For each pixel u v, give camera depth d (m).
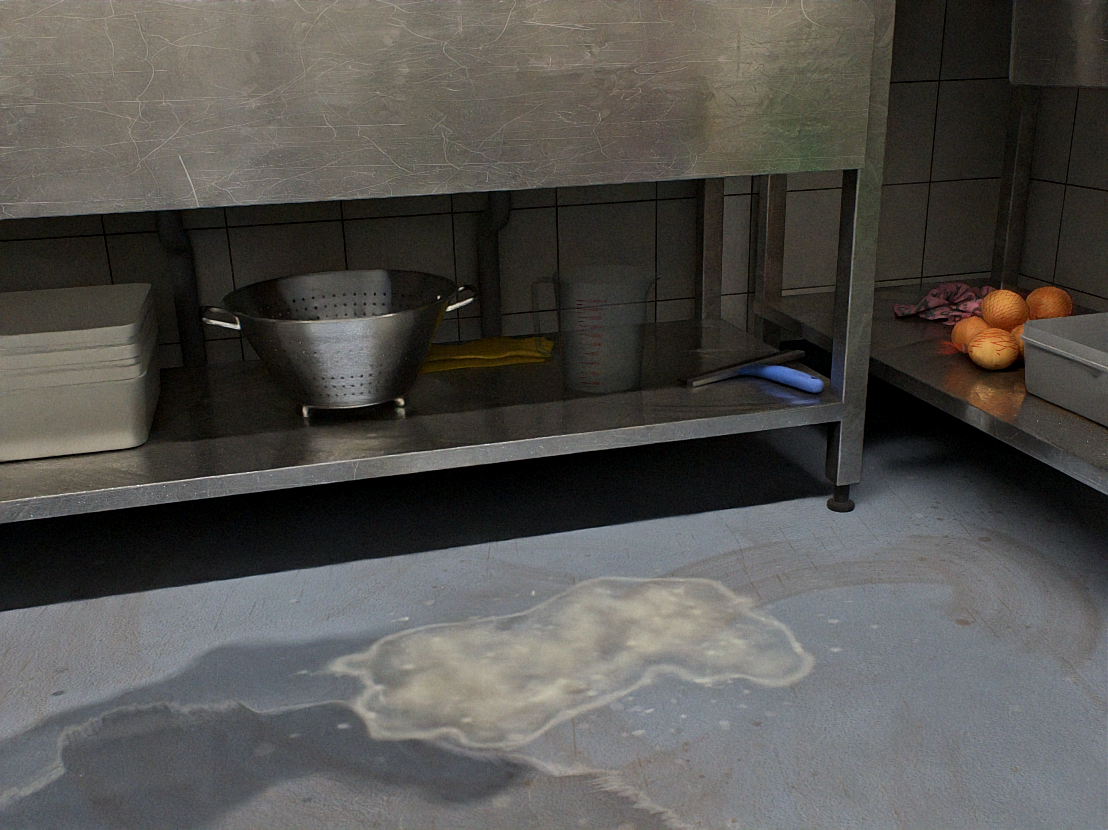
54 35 1.139
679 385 1.666
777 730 1.122
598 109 1.316
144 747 1.122
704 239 2.010
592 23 1.282
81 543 1.596
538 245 2.027
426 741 1.119
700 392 1.630
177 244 1.701
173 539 1.601
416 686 1.215
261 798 1.041
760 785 1.040
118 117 1.179
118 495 1.333
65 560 1.543
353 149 1.255
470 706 1.176
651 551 1.523
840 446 1.593
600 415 1.540
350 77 1.230
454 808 1.020
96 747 1.124
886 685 1.195
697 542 1.546
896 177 2.181
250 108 1.212
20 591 1.458
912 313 1.947
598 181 1.344
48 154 1.173
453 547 1.551
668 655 1.264
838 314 1.554
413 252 1.969
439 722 1.149
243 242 1.885
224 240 1.875
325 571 1.490
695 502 1.681
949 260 2.274
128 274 1.851
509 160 1.307
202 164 1.217
